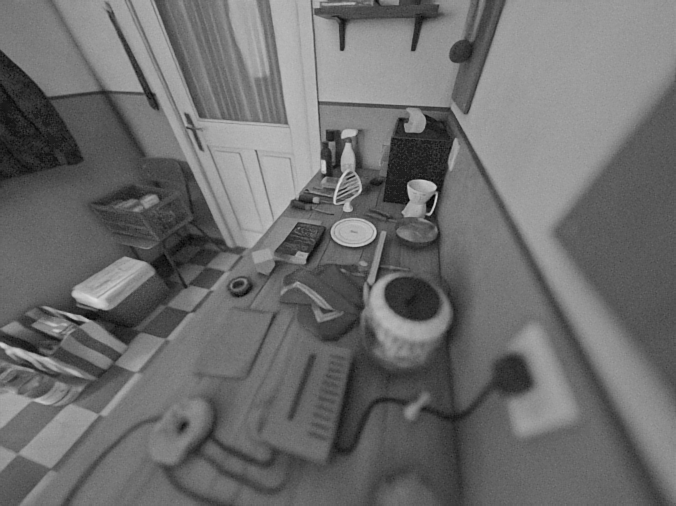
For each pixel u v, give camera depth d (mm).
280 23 959
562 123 258
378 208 943
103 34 1150
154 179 1626
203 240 2104
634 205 151
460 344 437
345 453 354
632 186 154
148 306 1514
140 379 446
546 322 230
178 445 348
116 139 1452
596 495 157
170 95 1281
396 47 910
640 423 141
